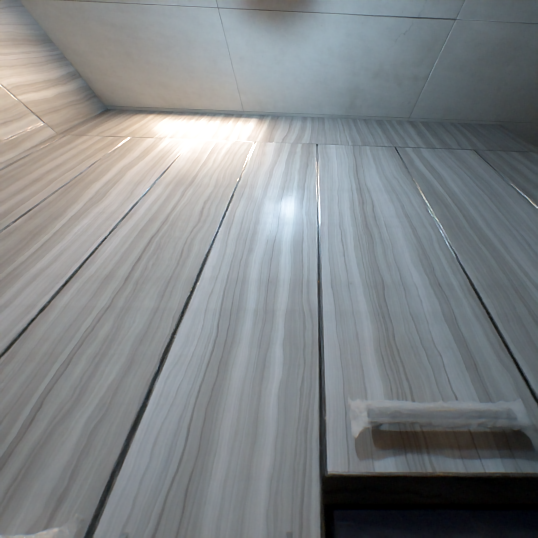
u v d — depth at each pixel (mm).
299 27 893
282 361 390
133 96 1152
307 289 490
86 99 1097
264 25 889
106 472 292
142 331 416
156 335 412
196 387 360
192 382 364
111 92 1136
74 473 291
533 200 753
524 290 507
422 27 887
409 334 430
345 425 334
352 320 445
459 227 647
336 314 452
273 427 329
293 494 285
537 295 499
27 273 493
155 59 1001
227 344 406
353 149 972
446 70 1023
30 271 496
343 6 836
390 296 485
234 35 919
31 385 354
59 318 428
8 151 817
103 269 507
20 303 445
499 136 1138
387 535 237
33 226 591
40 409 334
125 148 906
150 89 1119
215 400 349
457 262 557
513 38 914
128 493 281
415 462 309
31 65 877
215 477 293
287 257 549
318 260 561
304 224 633
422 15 855
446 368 391
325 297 478
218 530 264
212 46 954
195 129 1066
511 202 741
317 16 862
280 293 481
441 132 1148
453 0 816
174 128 1065
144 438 316
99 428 322
